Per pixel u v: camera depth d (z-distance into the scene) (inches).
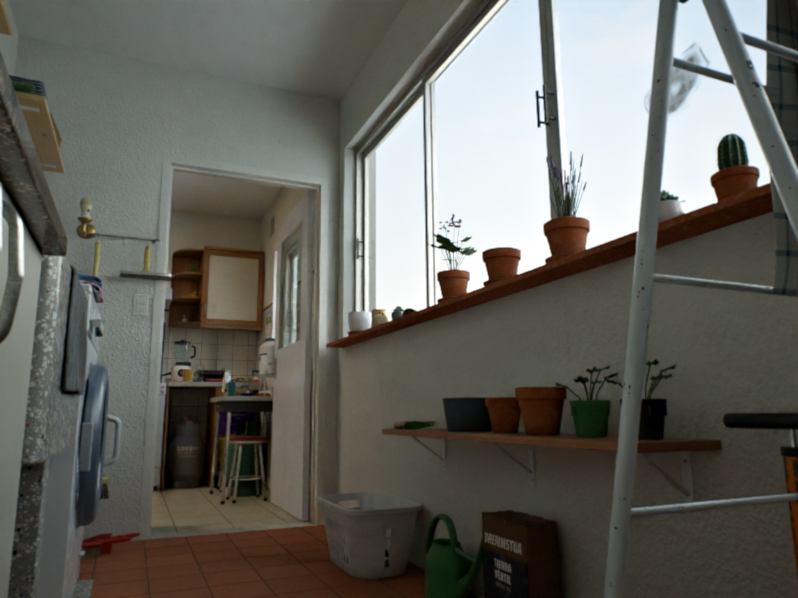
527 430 62.06
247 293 227.71
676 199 53.48
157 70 136.43
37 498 51.90
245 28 124.37
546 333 70.45
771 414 42.52
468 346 86.73
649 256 20.24
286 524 134.74
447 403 75.11
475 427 73.36
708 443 48.10
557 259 64.60
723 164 48.21
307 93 149.79
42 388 35.26
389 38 124.26
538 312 72.12
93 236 124.95
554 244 65.63
